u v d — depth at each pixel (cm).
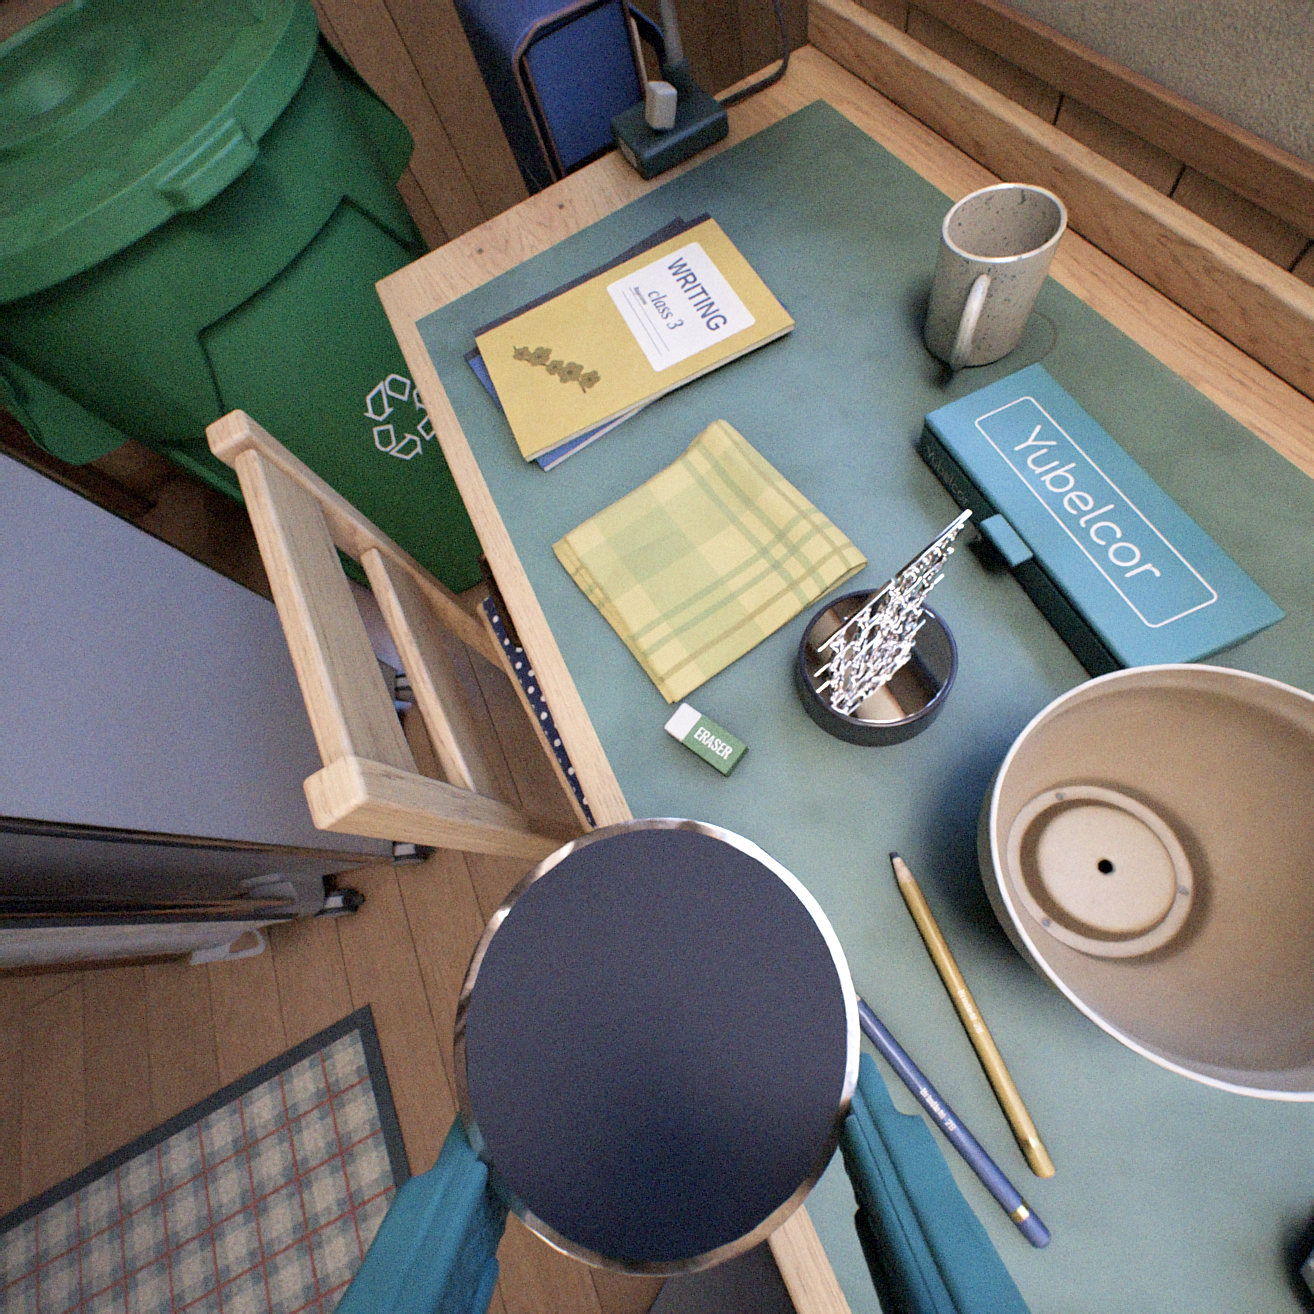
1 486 64.8
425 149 144.7
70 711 66.1
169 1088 114.9
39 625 65.1
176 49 72.7
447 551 128.5
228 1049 115.2
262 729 90.6
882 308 48.8
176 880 95.7
